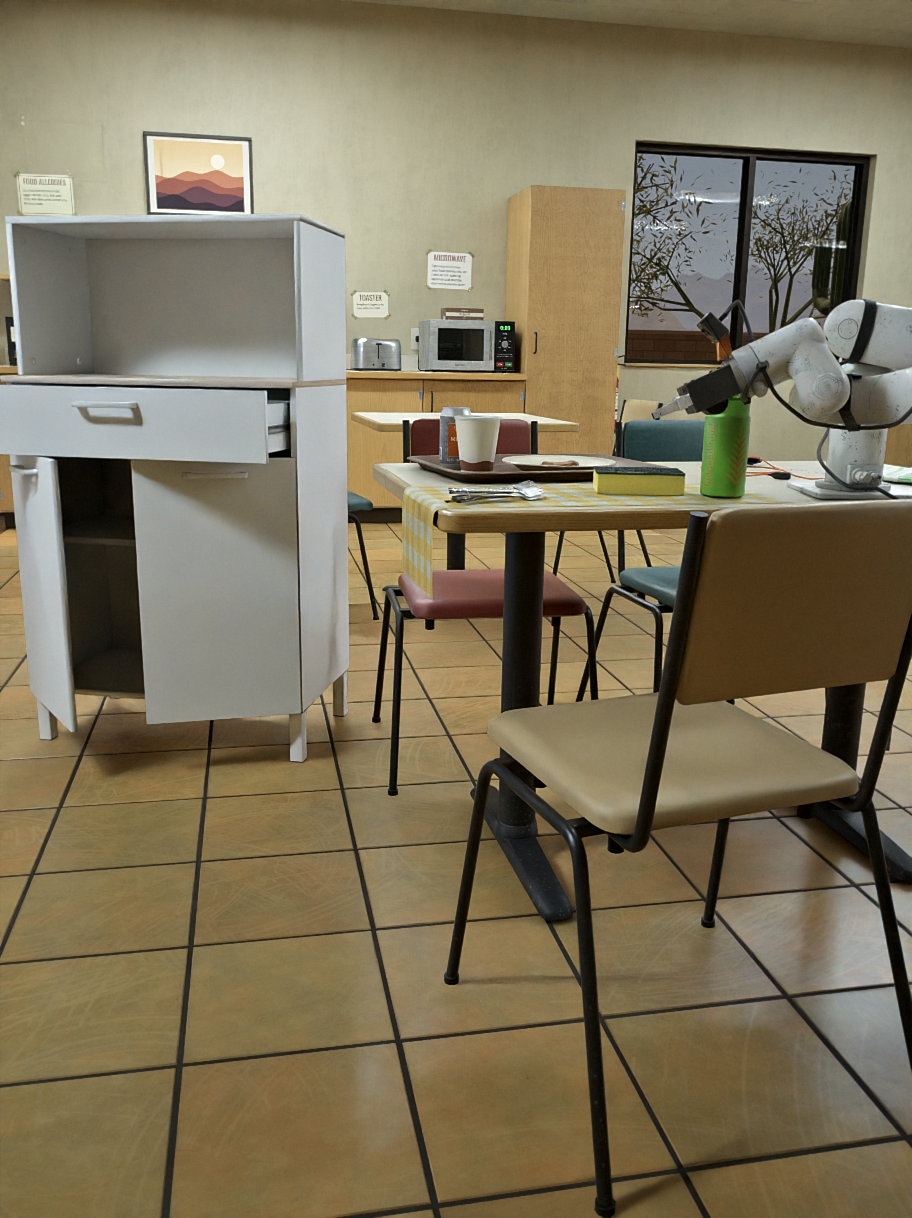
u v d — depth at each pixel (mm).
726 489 1717
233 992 1624
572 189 6002
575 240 6074
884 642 1235
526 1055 1488
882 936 1815
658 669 2431
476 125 6361
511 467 2161
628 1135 1337
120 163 6024
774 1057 1492
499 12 6212
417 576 1708
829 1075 1456
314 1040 1513
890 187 6974
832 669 1220
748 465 2323
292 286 2657
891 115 6859
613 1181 1264
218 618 2393
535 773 1415
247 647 2427
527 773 2037
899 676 1271
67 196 6008
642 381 6952
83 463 2782
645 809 1202
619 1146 1318
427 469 2095
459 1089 1416
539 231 6021
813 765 1390
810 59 6667
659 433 2751
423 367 6359
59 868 2007
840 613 1189
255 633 2424
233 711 2454
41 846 2098
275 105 6113
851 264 7156
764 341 1556
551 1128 1347
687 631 1120
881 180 6950
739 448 1704
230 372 2740
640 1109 1384
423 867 2035
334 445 2634
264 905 1884
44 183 5969
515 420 2688
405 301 6525
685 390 1554
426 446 2655
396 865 2041
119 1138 1318
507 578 1959
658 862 2071
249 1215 1202
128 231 2541
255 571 2390
